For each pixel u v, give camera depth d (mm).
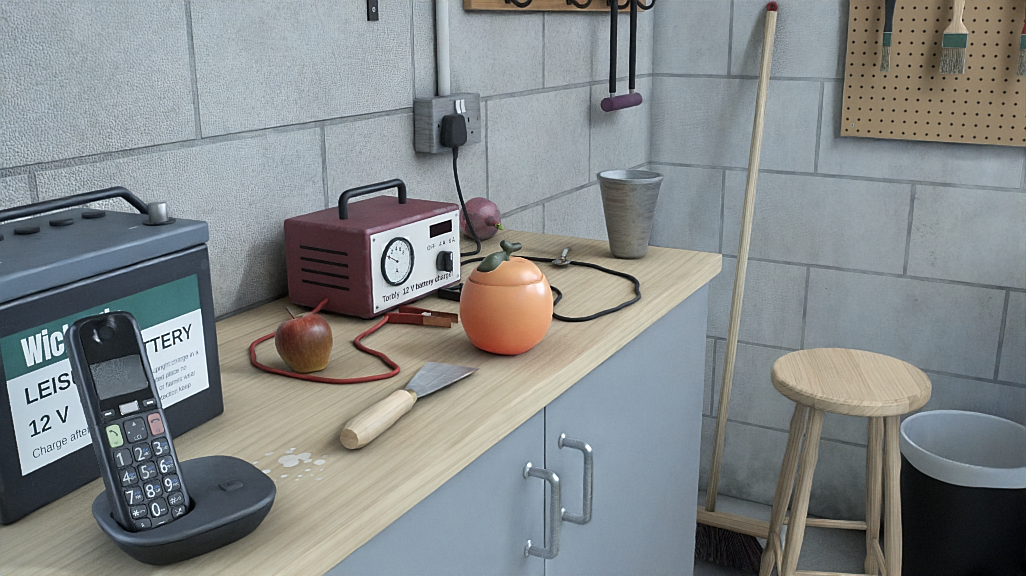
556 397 1008
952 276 2143
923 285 2179
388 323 1165
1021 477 1883
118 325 666
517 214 1845
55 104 945
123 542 627
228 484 689
